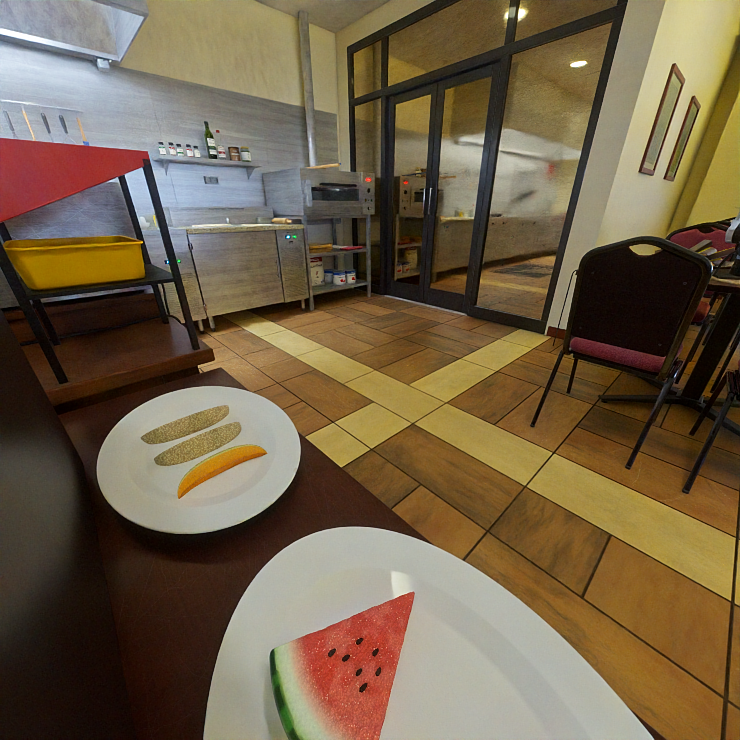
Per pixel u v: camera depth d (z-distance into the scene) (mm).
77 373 670
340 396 1998
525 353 2580
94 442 533
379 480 1377
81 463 470
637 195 2828
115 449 481
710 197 3862
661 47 2071
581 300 1387
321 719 220
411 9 2922
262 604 291
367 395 2007
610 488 1331
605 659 827
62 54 2371
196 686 259
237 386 700
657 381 2040
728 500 1274
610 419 1766
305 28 3239
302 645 252
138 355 752
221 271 2906
